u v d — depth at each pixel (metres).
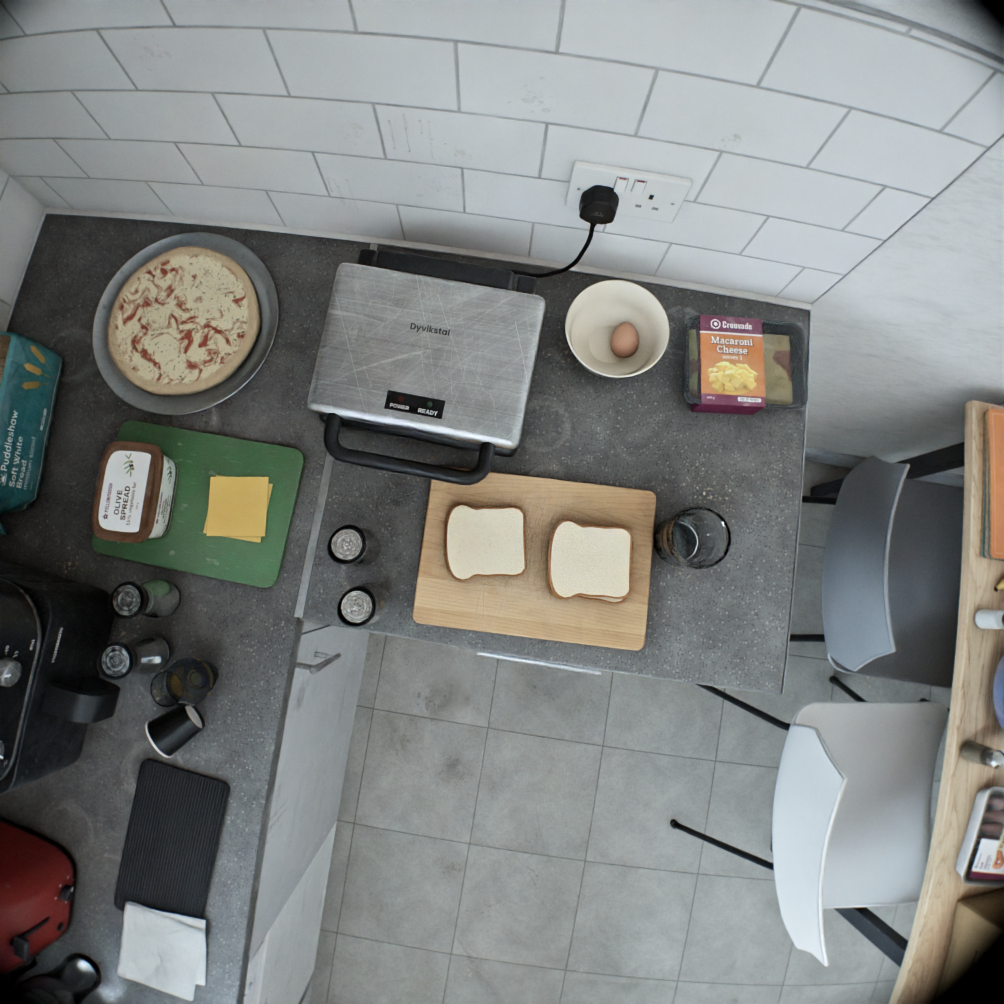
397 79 0.619
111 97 0.685
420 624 0.860
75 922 0.790
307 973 1.399
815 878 0.908
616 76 0.570
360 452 0.816
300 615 0.863
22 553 0.881
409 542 0.879
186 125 0.731
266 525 0.874
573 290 0.940
